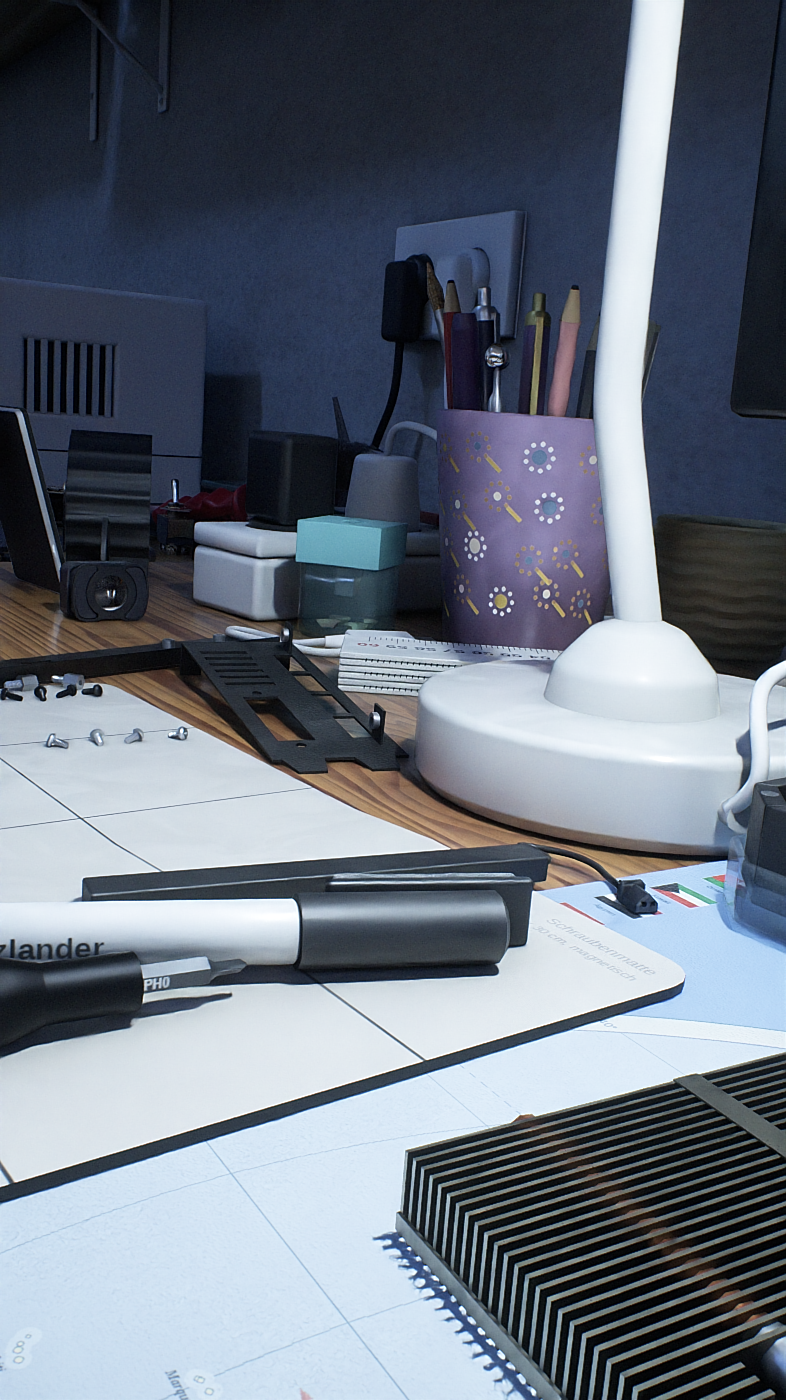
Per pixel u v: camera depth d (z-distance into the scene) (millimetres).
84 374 1147
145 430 1187
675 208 755
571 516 486
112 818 282
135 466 608
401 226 1006
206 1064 178
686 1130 154
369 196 1044
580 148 823
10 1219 145
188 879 232
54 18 1616
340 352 1099
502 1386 126
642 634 318
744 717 323
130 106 1478
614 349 314
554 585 494
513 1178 141
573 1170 144
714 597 536
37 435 1137
